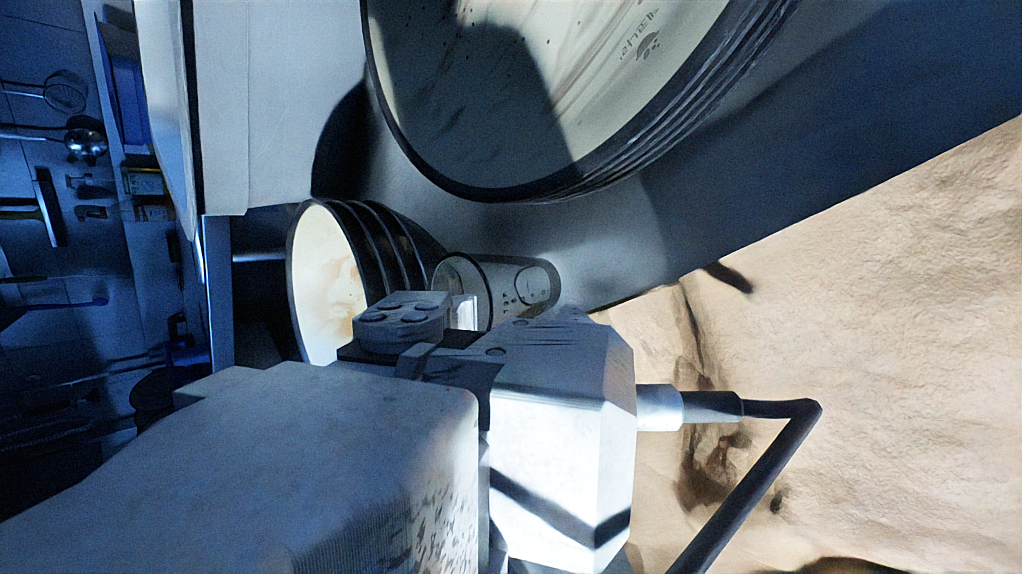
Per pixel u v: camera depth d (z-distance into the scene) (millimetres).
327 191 378
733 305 120
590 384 65
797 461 116
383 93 220
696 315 134
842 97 125
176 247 1554
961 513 96
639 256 182
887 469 104
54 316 1512
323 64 308
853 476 108
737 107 146
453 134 196
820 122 130
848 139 126
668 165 167
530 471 66
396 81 217
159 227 1542
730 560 170
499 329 93
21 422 1661
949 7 107
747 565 165
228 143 291
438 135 201
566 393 63
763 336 117
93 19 1131
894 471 103
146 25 371
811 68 130
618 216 187
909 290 96
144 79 392
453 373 74
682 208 165
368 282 192
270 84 290
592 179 147
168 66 397
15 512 1546
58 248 1399
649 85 118
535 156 157
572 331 92
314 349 282
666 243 172
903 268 96
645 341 183
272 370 51
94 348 1670
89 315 1585
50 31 1106
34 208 1299
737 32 103
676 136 136
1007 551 92
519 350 80
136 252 1543
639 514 196
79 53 1163
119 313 1650
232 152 296
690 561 65
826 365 111
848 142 126
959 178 88
